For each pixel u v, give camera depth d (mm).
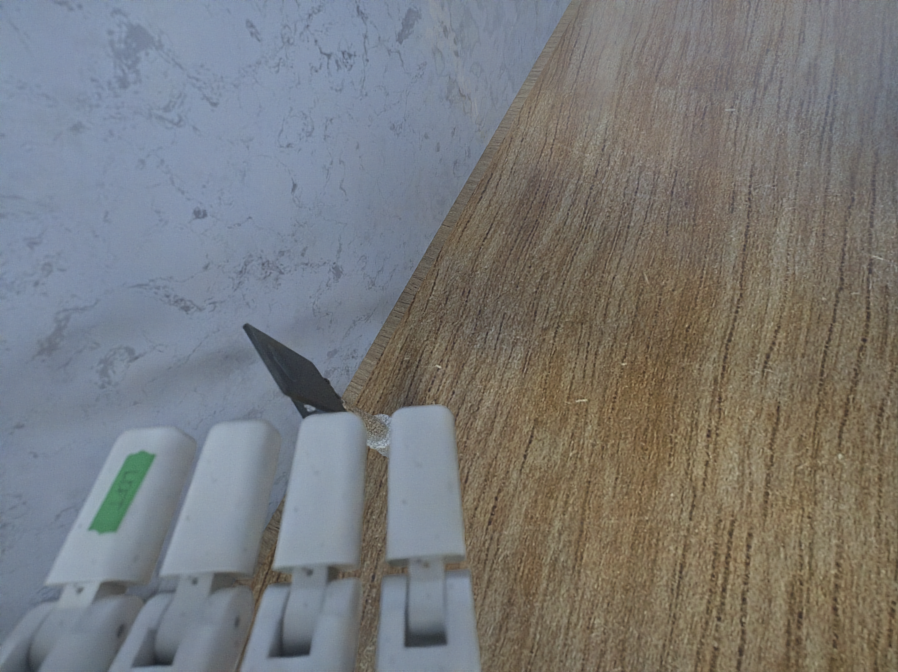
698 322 210
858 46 258
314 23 151
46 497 124
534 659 168
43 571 131
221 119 133
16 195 97
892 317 187
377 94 192
